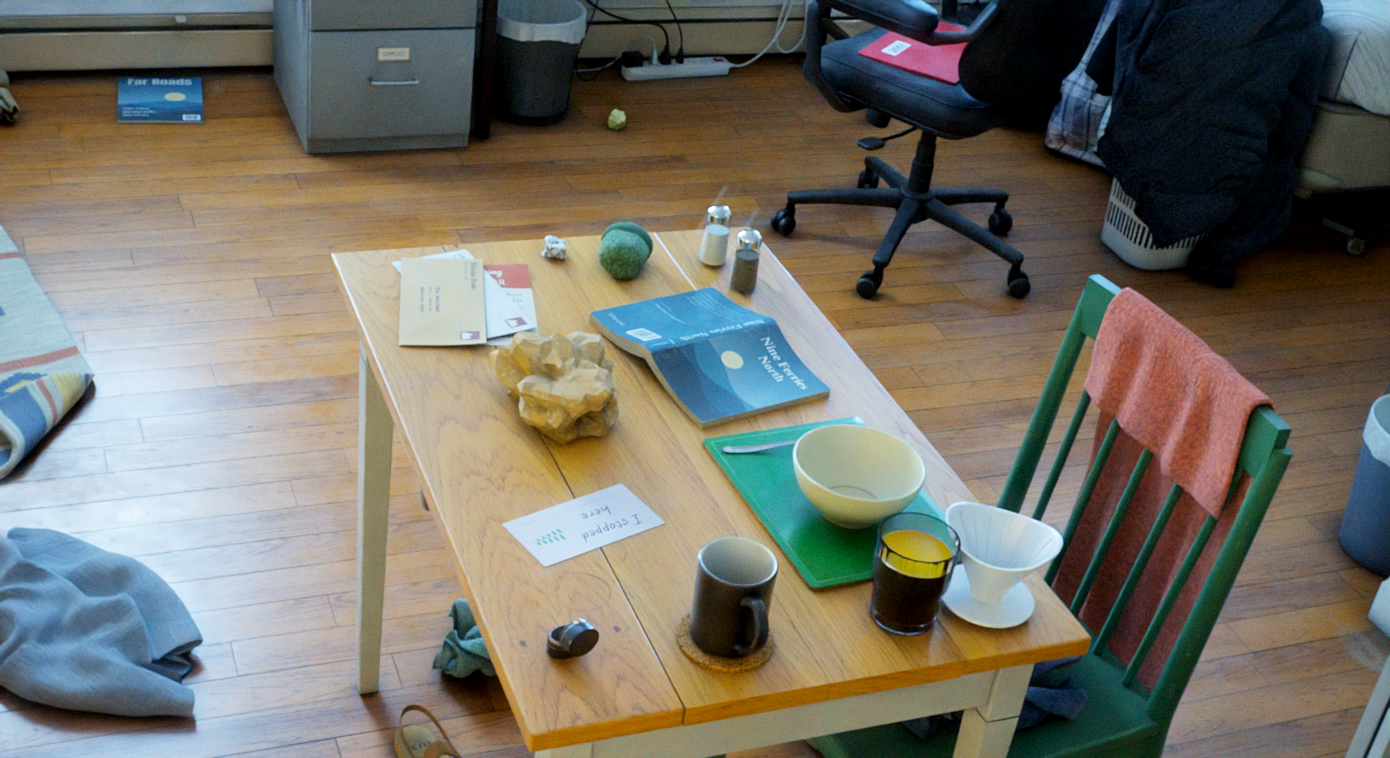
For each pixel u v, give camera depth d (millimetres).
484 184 4265
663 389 2157
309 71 4163
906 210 4112
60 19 4408
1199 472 2118
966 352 3849
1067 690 2131
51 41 4414
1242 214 4239
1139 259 4302
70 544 2859
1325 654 3082
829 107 4964
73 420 3213
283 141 4330
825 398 2187
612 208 4240
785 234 4222
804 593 1845
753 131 4749
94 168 4080
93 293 3603
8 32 4423
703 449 2054
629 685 1688
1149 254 4287
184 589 2850
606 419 2040
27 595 2678
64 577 2754
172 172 4112
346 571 2941
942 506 2016
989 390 3721
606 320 2255
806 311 2374
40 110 4308
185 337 3503
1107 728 2153
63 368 3334
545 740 1624
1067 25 3721
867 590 1863
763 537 1921
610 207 4243
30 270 3650
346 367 3483
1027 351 3888
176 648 2692
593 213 4204
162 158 4168
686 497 1967
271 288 3711
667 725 1674
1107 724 2159
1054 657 1836
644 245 2395
